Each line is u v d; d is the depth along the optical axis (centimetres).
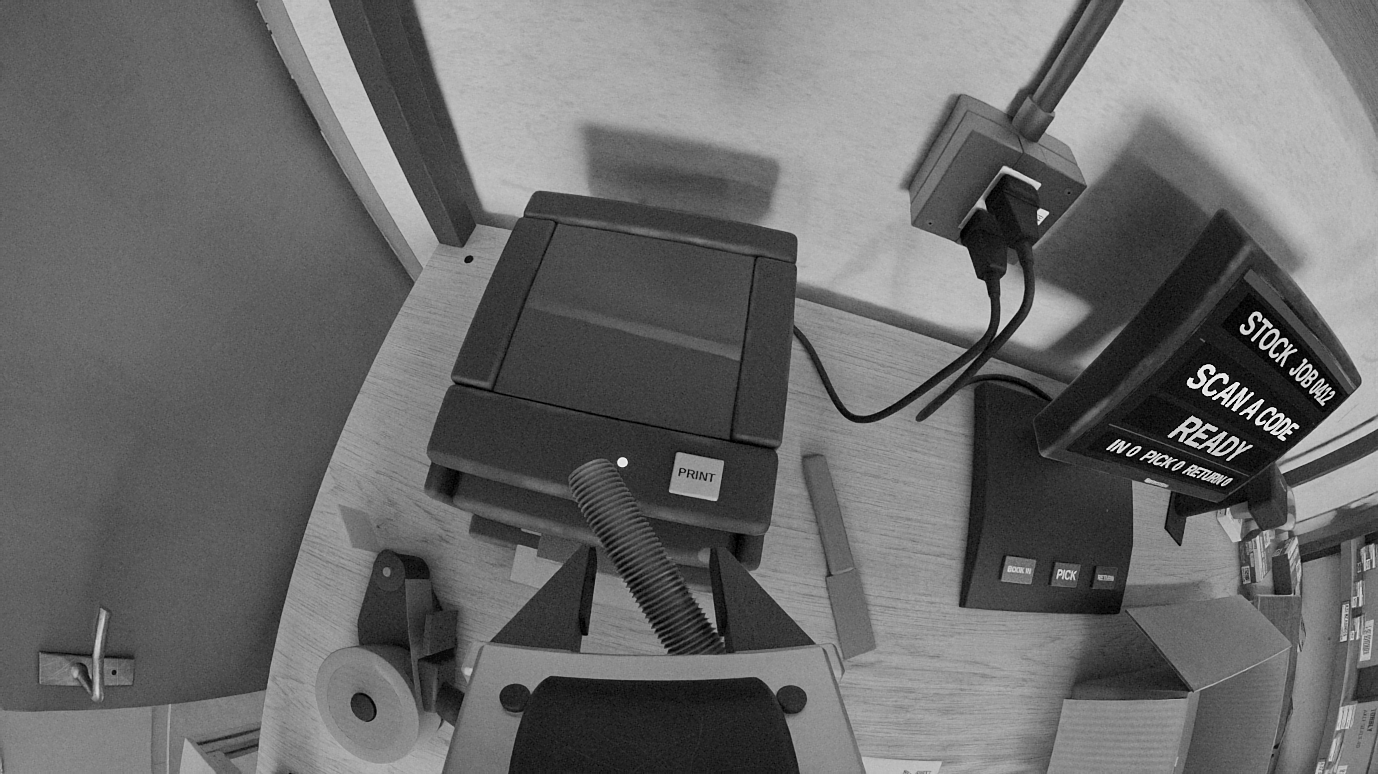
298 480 56.4
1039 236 29.5
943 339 53.3
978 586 36.7
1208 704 26.1
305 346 54.3
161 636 27.4
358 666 27.0
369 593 34.0
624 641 35.1
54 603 12.7
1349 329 17.2
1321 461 32.8
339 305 59.8
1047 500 39.2
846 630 35.9
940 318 49.9
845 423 44.5
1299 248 17.8
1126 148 23.3
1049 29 19.3
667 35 29.2
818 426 44.2
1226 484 25.1
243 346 42.5
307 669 29.9
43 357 14.7
